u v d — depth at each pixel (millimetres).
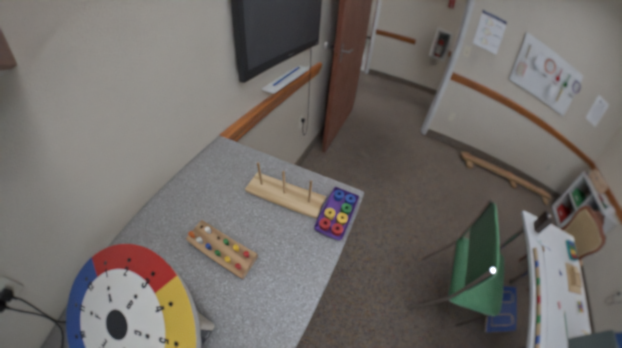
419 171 2015
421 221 1603
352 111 2732
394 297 1184
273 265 488
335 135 2288
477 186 1899
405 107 2955
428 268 1316
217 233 512
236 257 472
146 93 466
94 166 377
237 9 569
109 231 455
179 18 448
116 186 459
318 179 691
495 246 617
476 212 1661
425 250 1419
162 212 562
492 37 1351
